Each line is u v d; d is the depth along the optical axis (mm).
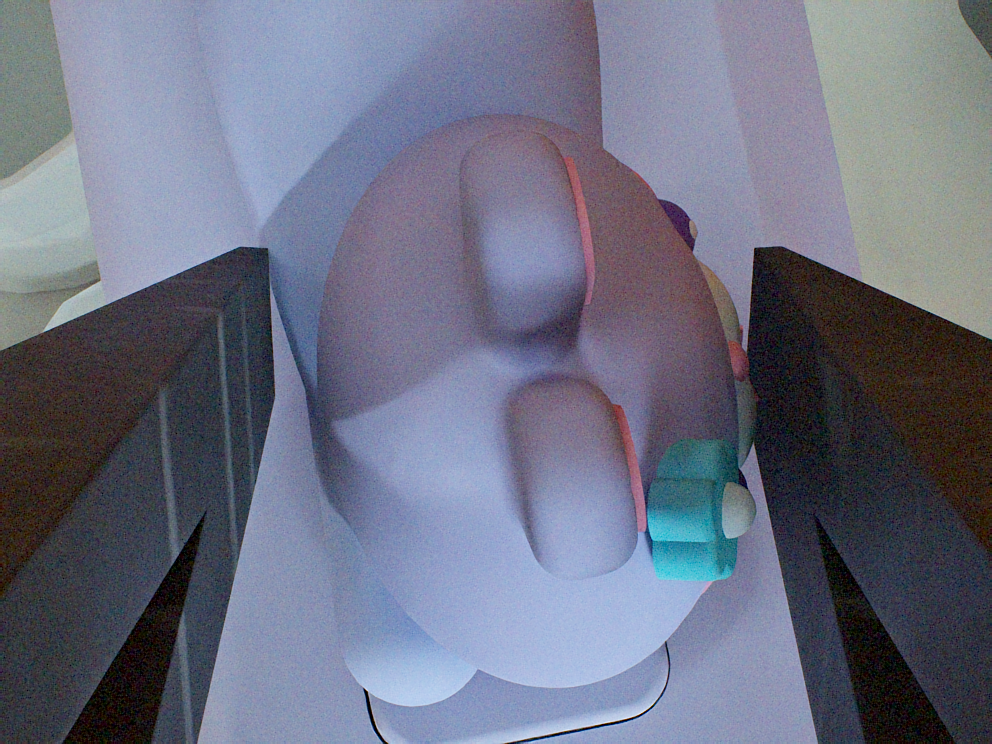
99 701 124
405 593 131
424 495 126
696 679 152
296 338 143
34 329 426
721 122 156
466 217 116
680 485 125
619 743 152
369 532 131
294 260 142
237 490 140
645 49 156
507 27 137
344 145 138
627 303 126
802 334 131
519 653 129
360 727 152
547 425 113
